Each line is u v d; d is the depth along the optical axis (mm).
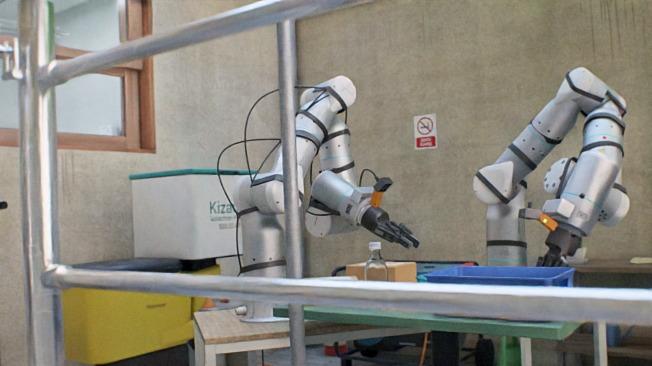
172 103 3650
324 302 524
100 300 2561
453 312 459
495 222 2040
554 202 1512
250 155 4174
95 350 2563
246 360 3745
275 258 1817
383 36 4117
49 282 752
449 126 3849
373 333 1716
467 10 3780
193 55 3805
